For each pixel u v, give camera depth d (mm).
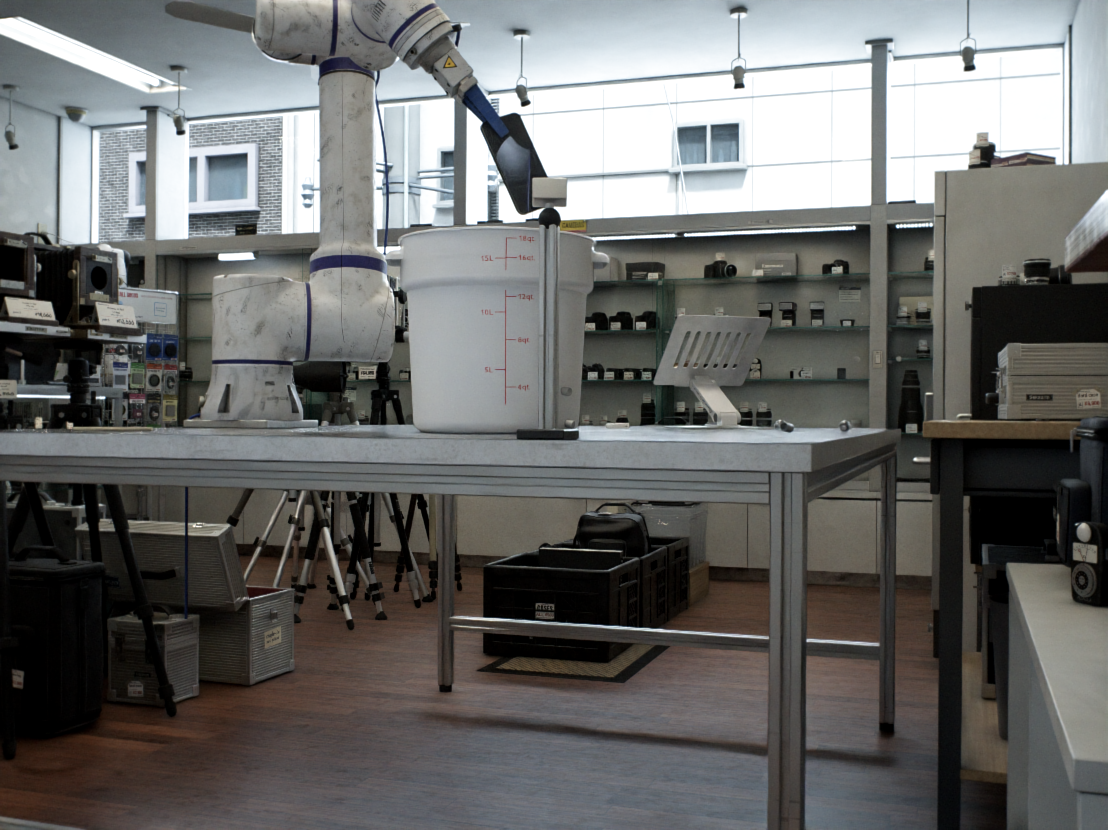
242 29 4871
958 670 2131
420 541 6369
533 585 3955
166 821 2351
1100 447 1644
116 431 1797
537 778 2653
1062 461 2117
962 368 3805
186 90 6567
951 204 3816
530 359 1785
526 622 3391
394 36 1851
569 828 2332
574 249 1815
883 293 5621
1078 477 2109
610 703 3350
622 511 5348
